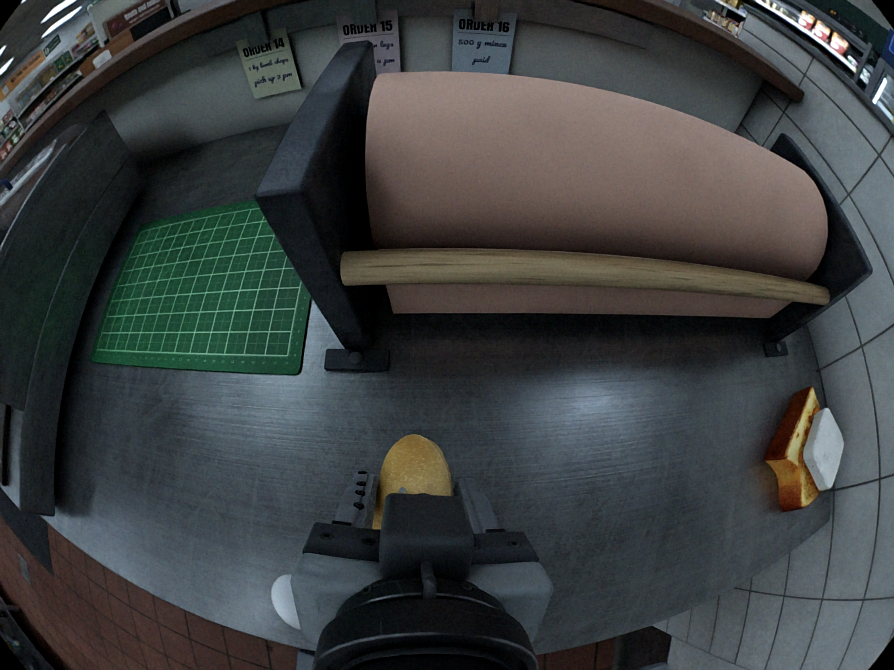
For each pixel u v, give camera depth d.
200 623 0.769
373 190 0.201
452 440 0.290
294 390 0.304
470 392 0.308
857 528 0.155
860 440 0.205
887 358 0.170
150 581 0.202
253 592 0.220
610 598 0.226
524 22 0.339
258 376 0.308
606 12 0.294
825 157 0.240
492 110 0.188
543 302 0.288
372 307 0.314
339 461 0.279
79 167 0.254
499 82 0.194
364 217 0.269
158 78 0.319
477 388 0.309
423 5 0.313
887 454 0.142
